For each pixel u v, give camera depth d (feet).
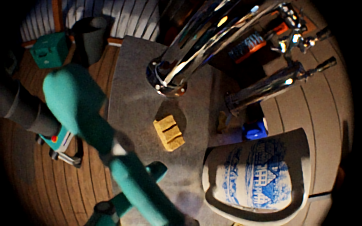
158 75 0.698
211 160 0.709
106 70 3.360
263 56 1.217
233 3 0.203
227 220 0.739
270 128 1.211
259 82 0.867
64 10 1.309
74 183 1.865
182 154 0.703
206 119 0.925
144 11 3.651
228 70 1.914
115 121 0.542
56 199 1.252
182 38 0.444
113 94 0.572
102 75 3.237
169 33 3.462
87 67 2.946
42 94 1.743
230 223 0.749
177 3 3.921
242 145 0.601
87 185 2.085
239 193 0.431
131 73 0.671
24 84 1.117
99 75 3.172
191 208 0.606
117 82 0.602
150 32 3.916
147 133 0.622
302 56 0.592
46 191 1.122
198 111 0.898
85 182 2.084
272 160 0.343
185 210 0.580
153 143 0.624
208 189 0.552
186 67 0.561
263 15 0.191
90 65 3.061
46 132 0.929
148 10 3.861
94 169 2.380
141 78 0.702
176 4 4.019
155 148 0.621
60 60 2.054
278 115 1.098
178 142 0.652
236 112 1.265
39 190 0.930
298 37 0.168
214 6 0.254
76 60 2.701
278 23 0.746
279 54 0.948
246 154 0.505
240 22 0.260
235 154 0.576
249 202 0.377
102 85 3.170
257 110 1.425
